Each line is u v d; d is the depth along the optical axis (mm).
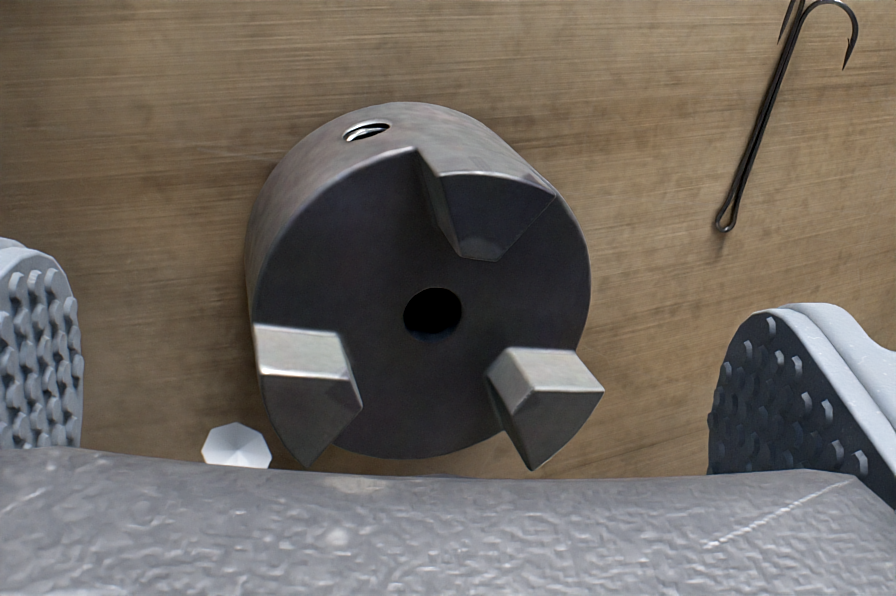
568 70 149
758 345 102
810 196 187
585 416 121
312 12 122
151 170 113
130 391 116
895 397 81
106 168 109
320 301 107
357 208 108
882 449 74
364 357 112
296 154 120
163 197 115
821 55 180
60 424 77
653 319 171
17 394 66
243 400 127
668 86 161
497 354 124
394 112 126
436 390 120
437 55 135
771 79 174
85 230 109
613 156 157
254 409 129
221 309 123
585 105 152
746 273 182
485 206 106
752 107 173
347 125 122
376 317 112
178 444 122
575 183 154
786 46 173
